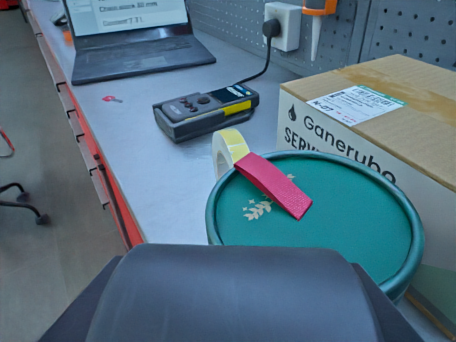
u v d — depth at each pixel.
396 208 0.194
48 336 0.059
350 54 0.586
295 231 0.184
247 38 0.853
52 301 1.369
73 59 0.902
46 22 1.314
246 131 0.540
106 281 0.080
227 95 0.572
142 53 0.862
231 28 0.905
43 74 3.658
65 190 1.965
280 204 0.199
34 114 2.836
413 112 0.300
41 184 2.024
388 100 0.321
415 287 0.276
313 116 0.332
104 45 0.931
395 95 0.330
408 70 0.383
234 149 0.286
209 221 0.185
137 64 0.795
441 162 0.238
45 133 2.551
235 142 0.292
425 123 0.284
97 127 0.576
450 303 0.249
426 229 0.248
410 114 0.298
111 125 0.580
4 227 1.736
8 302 1.375
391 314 0.068
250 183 0.220
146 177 0.452
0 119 2.789
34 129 2.613
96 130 0.568
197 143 0.517
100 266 1.502
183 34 0.984
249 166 0.214
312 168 0.230
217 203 0.205
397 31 0.496
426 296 0.268
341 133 0.302
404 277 0.151
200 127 0.522
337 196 0.205
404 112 0.301
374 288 0.078
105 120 0.597
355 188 0.211
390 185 0.203
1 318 1.318
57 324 0.063
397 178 0.258
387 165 0.263
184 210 0.395
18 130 2.612
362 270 0.088
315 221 0.189
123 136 0.546
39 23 1.306
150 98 0.666
